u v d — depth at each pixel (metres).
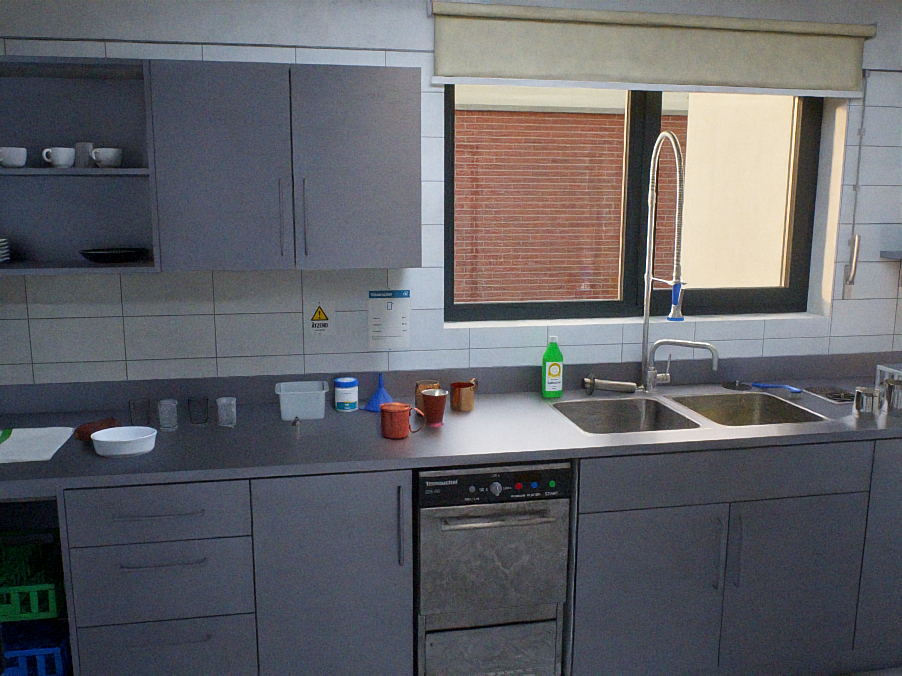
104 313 2.672
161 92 2.292
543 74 2.793
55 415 2.645
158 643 2.185
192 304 2.722
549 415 2.668
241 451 2.280
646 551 2.427
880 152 3.117
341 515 2.221
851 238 3.147
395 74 2.407
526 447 2.326
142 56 2.556
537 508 2.348
